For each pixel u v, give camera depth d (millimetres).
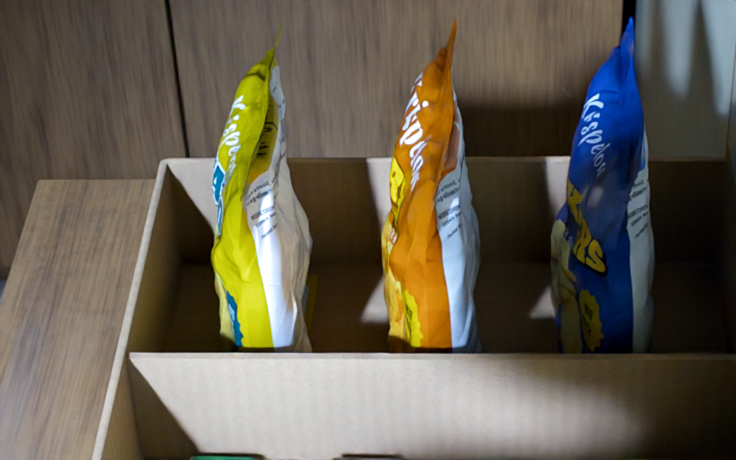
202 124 2098
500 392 851
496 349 940
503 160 947
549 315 958
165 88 2068
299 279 886
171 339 957
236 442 881
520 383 847
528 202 963
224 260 847
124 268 1010
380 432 872
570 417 859
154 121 2098
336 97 2064
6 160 2146
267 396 861
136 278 886
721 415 853
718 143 1304
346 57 2029
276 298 853
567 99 2049
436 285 838
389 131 2090
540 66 2023
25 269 1013
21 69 2061
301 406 864
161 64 2047
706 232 969
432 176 811
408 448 878
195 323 966
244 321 858
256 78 873
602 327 849
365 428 871
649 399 849
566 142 2087
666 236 973
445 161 821
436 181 797
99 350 959
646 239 828
